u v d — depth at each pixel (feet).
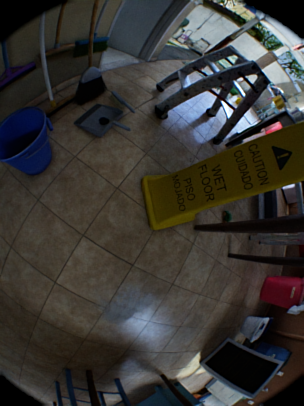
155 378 1.679
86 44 0.964
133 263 2.125
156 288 2.222
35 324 1.124
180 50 5.338
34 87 1.138
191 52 6.441
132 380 1.439
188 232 2.682
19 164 1.059
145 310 2.060
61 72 1.360
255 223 1.507
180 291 2.422
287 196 7.184
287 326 2.712
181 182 1.656
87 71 1.369
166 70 3.531
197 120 3.478
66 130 1.888
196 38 5.694
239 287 3.367
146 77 2.955
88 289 1.741
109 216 2.074
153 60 3.297
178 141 2.944
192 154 3.072
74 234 1.801
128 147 2.372
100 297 1.793
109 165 2.177
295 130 0.447
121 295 1.942
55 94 1.767
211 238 2.956
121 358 1.596
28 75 0.775
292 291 2.727
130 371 1.540
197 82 1.758
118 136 2.314
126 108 2.477
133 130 2.471
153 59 3.221
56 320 1.350
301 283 2.510
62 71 1.355
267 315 4.448
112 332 1.714
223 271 3.047
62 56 0.971
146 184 2.268
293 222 0.974
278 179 0.678
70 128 1.923
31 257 1.427
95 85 1.809
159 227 2.261
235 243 3.389
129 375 1.481
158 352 1.959
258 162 0.797
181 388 1.466
